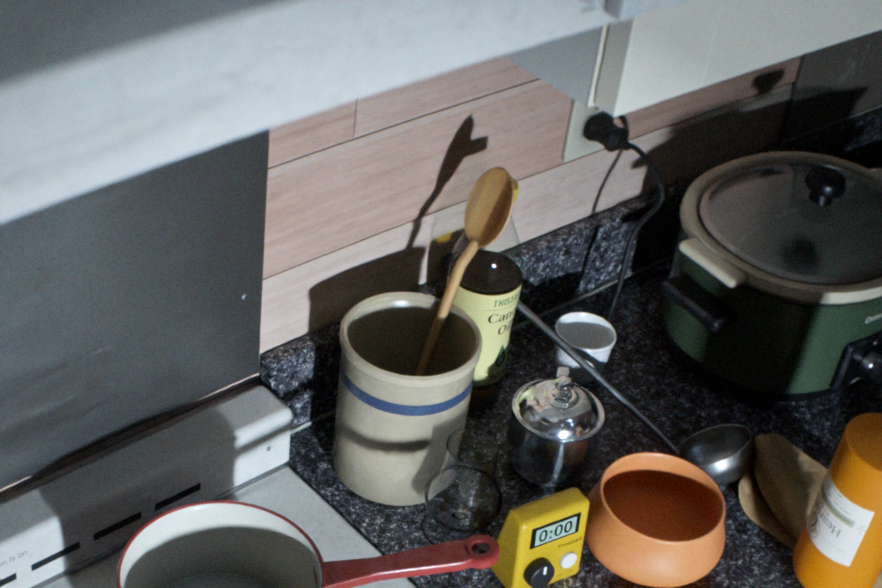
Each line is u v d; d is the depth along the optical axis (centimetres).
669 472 138.3
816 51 164.8
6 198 48.2
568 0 60.2
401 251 140.8
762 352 146.2
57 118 47.4
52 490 125.9
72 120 47.9
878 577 133.6
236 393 139.0
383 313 135.1
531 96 137.8
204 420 133.4
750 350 146.5
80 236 112.3
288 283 133.1
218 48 49.9
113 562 130.9
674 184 164.0
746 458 139.0
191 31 48.6
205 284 125.3
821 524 121.0
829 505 119.3
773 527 140.5
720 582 135.4
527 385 140.3
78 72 46.7
